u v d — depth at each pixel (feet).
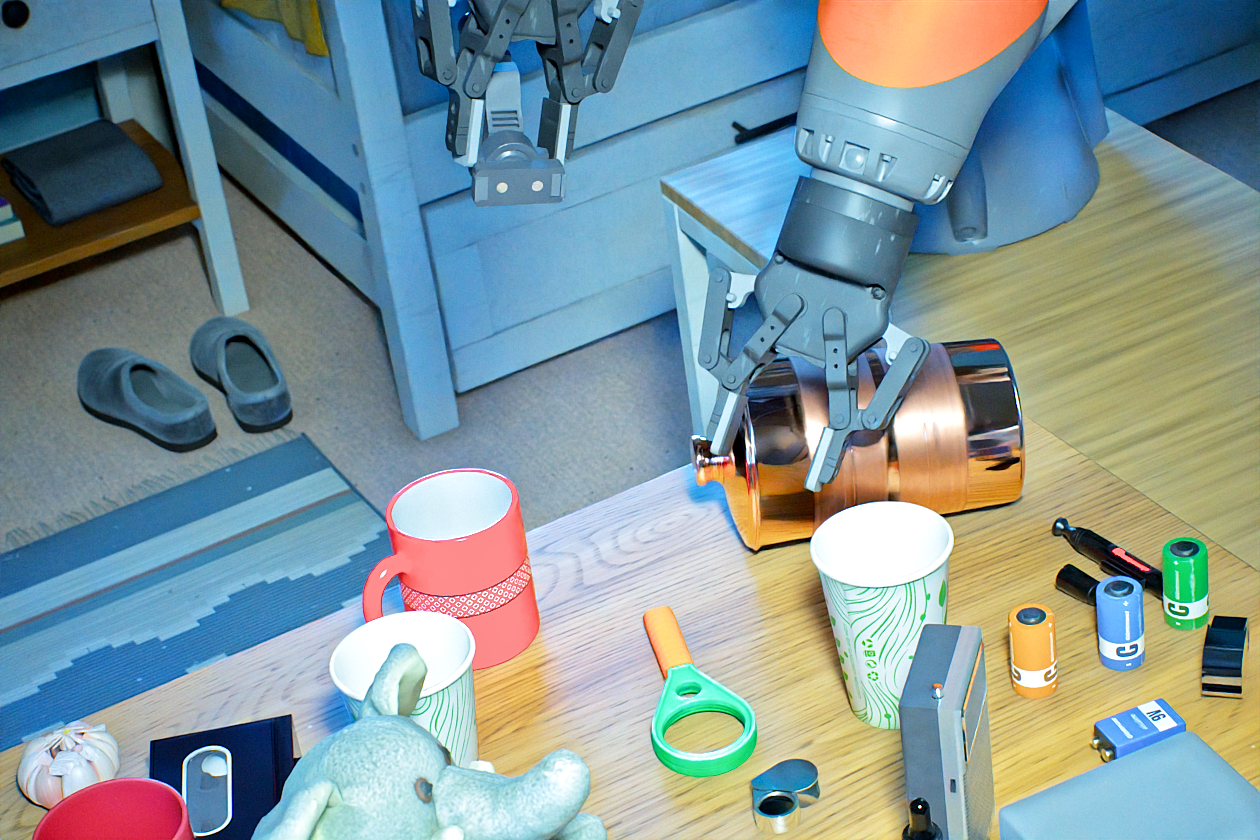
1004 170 7.034
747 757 5.037
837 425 5.184
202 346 11.576
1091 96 7.467
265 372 11.544
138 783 4.686
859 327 5.180
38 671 9.904
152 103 13.336
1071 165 7.164
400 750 4.168
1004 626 5.295
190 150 11.695
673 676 5.225
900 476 5.439
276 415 11.145
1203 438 6.194
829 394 5.189
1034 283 6.900
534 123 10.692
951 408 5.438
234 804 4.946
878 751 5.014
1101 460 6.168
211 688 5.441
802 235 5.138
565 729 5.186
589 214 11.018
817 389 5.440
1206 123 12.568
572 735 5.167
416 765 4.170
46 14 11.128
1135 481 6.079
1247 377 6.394
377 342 11.744
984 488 5.499
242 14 11.349
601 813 4.959
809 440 5.399
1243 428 6.210
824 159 5.110
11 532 10.763
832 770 4.984
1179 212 7.128
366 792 4.110
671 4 10.923
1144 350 6.555
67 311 12.348
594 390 11.171
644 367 11.281
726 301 5.257
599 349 11.456
